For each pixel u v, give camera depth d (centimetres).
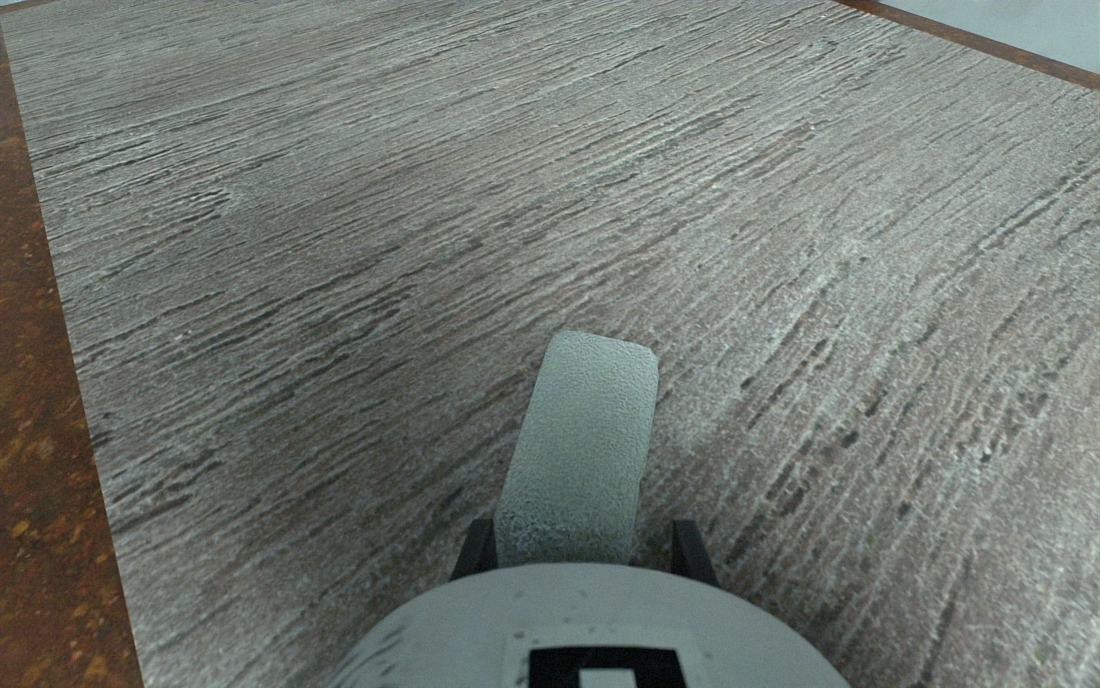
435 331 16.9
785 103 25.2
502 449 14.3
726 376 15.6
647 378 13.6
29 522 13.4
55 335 17.2
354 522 13.1
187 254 19.4
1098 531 12.6
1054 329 16.4
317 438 14.6
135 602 12.1
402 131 24.3
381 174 22.3
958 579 12.0
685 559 7.5
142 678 11.1
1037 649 11.2
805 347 16.2
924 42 29.0
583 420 12.7
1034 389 15.1
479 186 21.6
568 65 28.1
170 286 18.4
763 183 21.4
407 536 12.9
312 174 22.4
